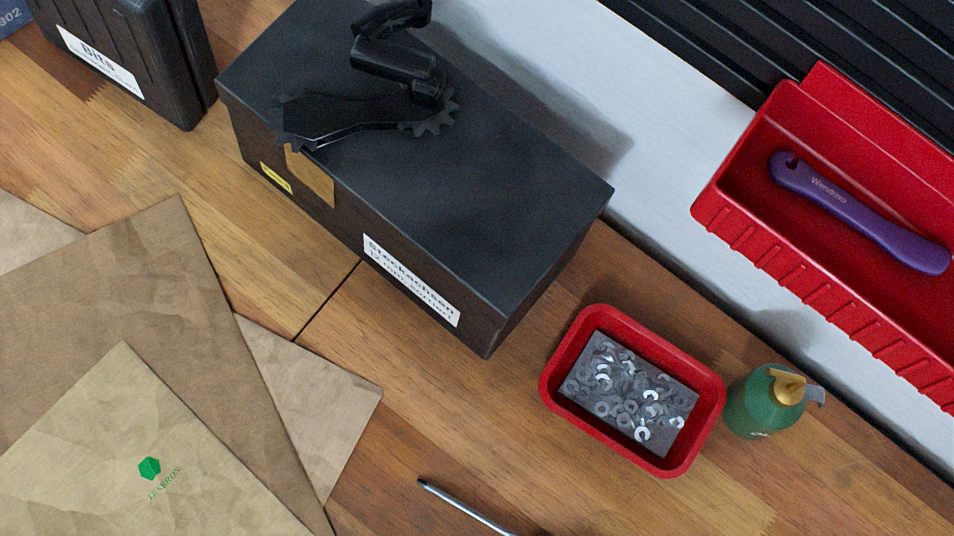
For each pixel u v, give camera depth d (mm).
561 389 810
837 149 552
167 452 802
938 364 488
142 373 822
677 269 894
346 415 814
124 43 778
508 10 751
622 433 802
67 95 910
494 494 794
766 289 808
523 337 835
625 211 877
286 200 875
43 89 912
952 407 505
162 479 794
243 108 748
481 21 792
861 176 554
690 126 705
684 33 581
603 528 784
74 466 798
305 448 806
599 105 770
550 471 800
